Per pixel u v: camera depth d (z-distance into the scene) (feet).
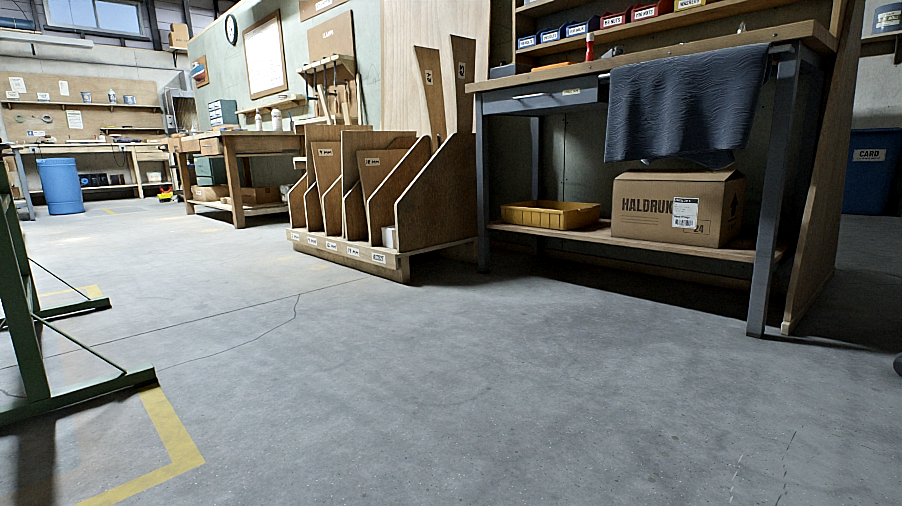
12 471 2.843
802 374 3.664
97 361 4.383
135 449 3.017
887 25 10.575
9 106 21.002
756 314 4.323
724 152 4.190
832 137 4.590
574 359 4.066
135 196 24.916
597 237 5.512
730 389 3.482
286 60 13.724
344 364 4.132
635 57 4.632
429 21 8.416
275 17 13.643
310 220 8.605
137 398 3.668
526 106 5.829
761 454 2.750
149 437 3.143
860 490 2.442
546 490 2.524
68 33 22.537
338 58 10.744
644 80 4.423
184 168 15.652
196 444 3.046
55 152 21.253
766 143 5.283
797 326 4.604
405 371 3.957
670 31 5.821
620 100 4.615
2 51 20.843
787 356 3.977
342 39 11.205
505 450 2.872
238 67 16.584
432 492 2.540
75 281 7.422
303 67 12.039
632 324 4.809
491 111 6.268
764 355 4.011
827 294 5.510
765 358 3.955
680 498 2.433
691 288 5.924
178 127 25.564
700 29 5.571
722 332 4.525
